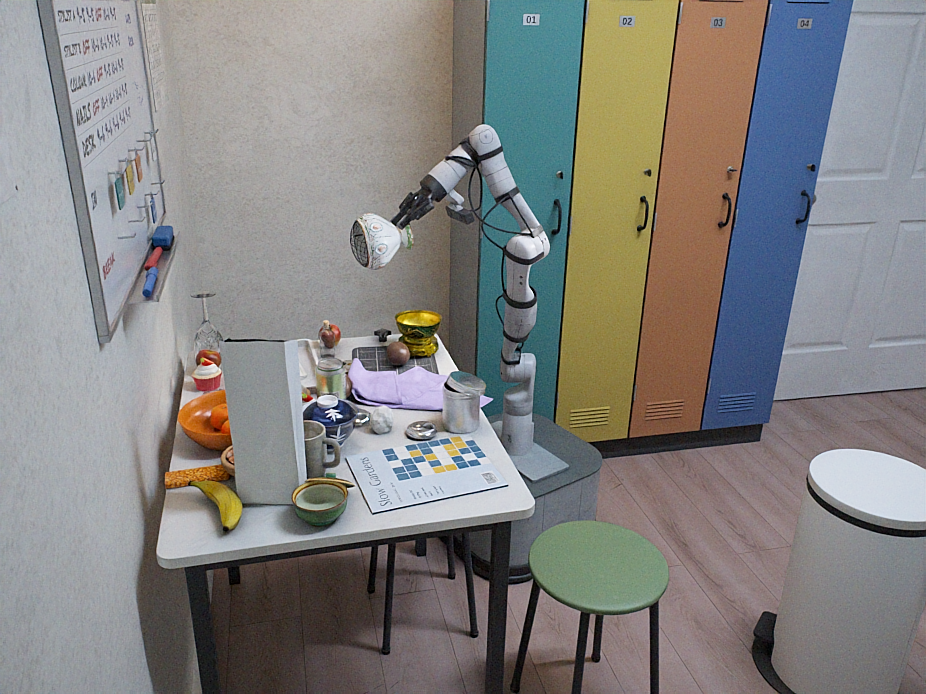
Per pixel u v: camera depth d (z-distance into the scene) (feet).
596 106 8.070
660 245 8.868
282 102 8.732
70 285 3.485
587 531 6.145
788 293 9.534
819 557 6.076
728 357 9.694
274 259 9.387
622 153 8.335
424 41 8.836
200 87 8.482
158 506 5.271
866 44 9.726
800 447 10.385
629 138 8.288
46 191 3.233
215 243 9.153
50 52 3.395
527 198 8.278
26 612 2.643
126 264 4.582
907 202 10.740
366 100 8.933
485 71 7.691
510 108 7.869
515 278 7.067
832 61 8.495
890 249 10.979
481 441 5.548
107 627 3.698
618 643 7.084
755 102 8.468
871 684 6.205
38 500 2.842
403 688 6.567
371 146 9.143
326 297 9.722
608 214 8.569
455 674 6.715
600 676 6.729
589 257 8.717
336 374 5.711
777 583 7.884
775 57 8.324
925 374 12.007
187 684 5.989
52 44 3.386
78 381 3.496
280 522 4.630
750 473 9.765
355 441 5.513
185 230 8.026
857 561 5.846
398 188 9.407
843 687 6.255
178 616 5.782
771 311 9.578
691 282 9.152
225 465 4.936
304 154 9.001
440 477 5.079
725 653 7.006
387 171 9.298
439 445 5.453
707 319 9.404
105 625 3.664
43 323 3.054
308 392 5.912
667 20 7.902
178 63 8.345
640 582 5.608
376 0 8.558
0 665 2.394
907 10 9.667
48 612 2.868
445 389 5.574
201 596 4.605
